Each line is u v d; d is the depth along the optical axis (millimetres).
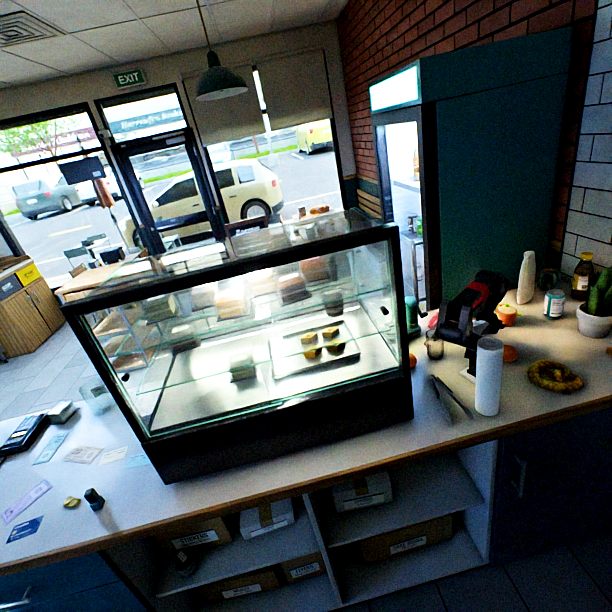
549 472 1119
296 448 1022
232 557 1196
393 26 2664
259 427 964
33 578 951
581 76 1293
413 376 1236
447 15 1981
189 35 3444
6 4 2129
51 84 3834
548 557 1413
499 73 1266
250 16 3300
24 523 1005
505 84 1286
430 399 1124
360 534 1181
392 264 825
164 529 932
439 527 1388
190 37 3509
